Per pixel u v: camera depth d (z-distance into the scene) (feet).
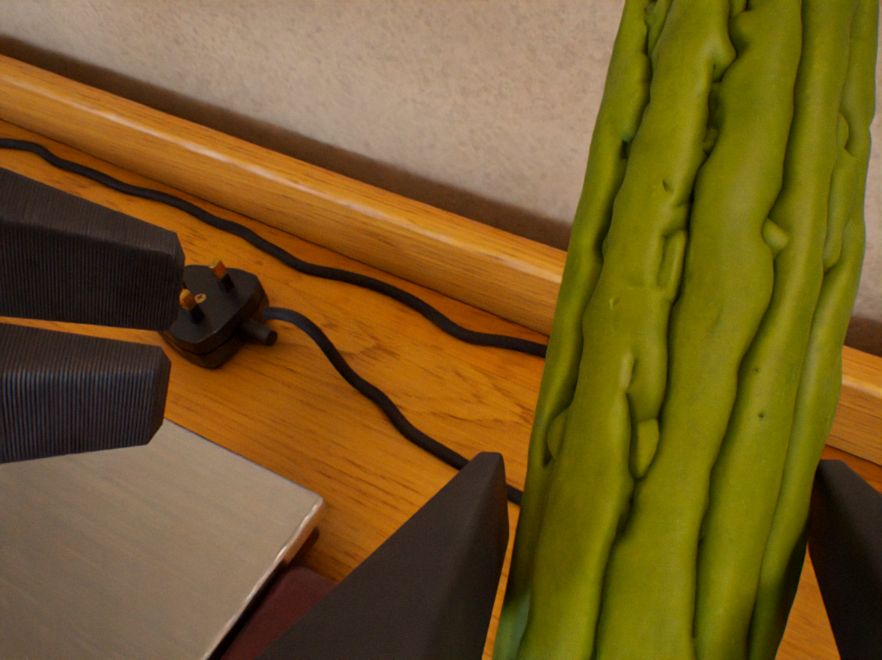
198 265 1.517
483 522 0.376
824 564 0.374
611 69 0.406
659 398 0.350
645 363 0.350
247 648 1.037
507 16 1.153
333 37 1.371
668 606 0.341
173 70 1.693
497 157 1.351
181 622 1.063
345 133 1.526
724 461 0.345
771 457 0.345
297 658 0.276
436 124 1.377
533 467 0.388
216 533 1.131
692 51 0.368
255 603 1.082
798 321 0.349
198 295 1.462
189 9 1.529
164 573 1.107
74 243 0.331
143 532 1.148
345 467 1.306
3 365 0.288
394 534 0.354
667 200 0.357
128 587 1.102
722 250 0.346
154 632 1.060
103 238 0.332
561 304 0.394
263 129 1.662
